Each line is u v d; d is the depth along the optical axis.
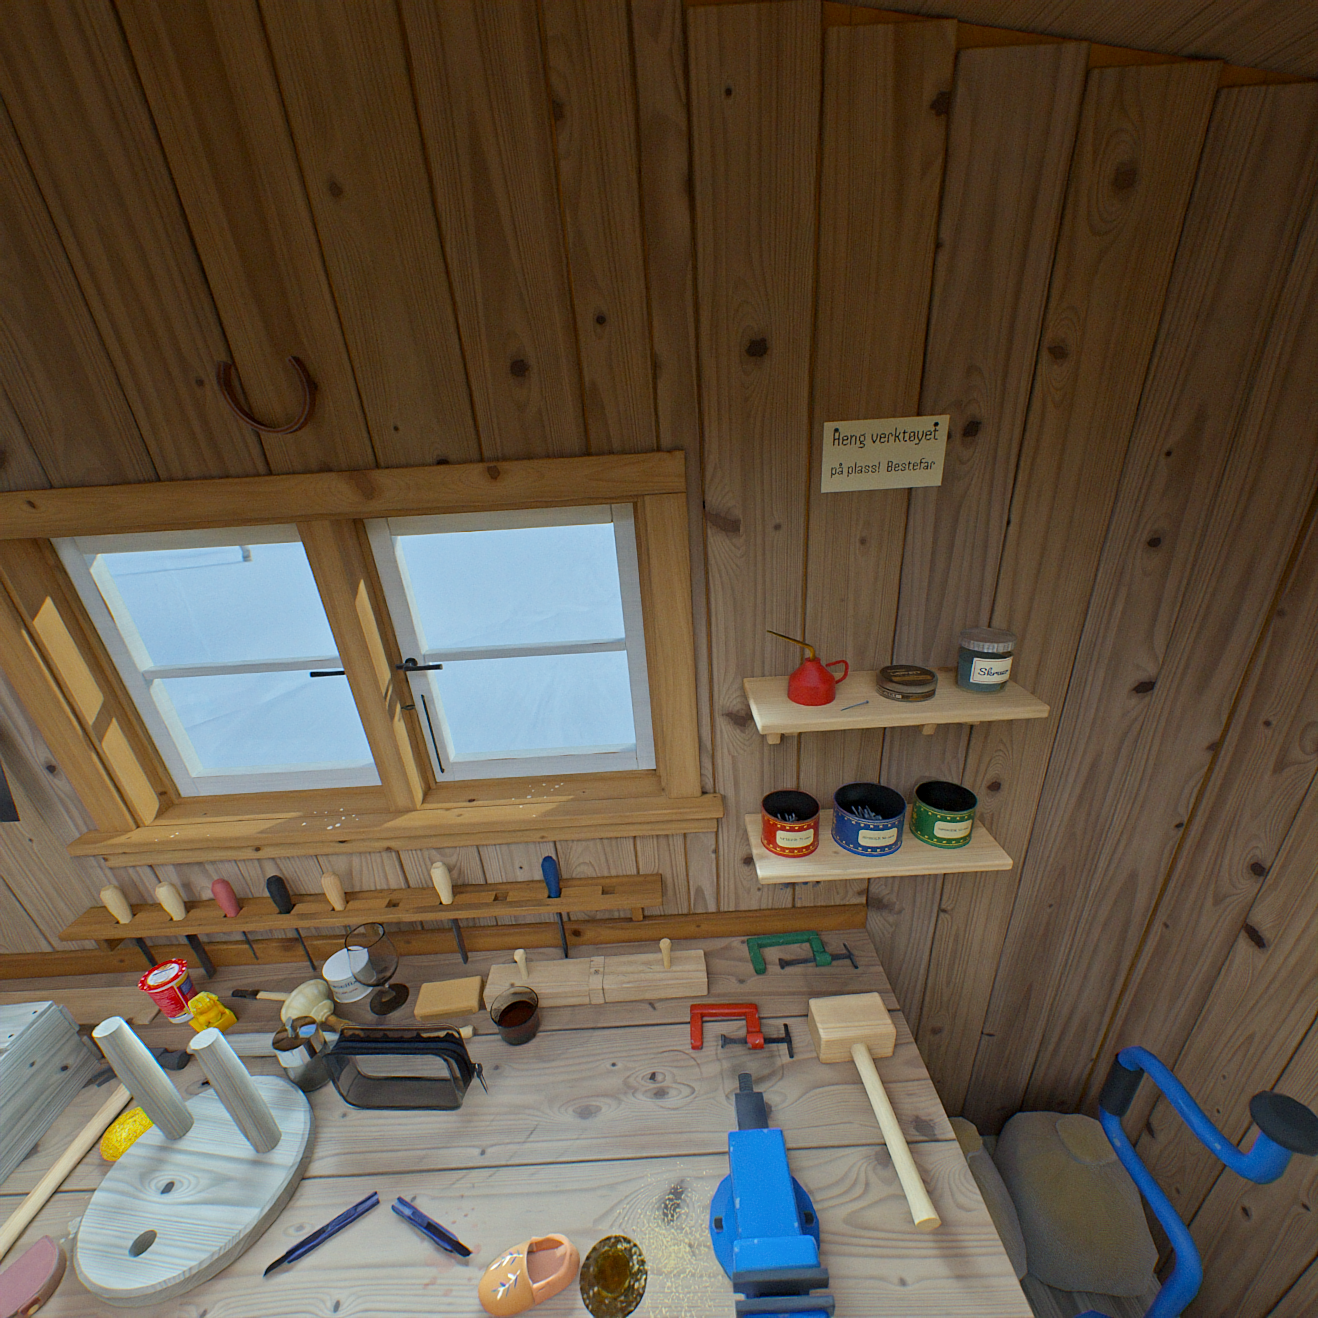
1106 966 1.304
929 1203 0.746
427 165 0.696
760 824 1.066
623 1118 0.901
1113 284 0.754
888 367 0.789
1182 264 0.747
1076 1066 1.457
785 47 0.653
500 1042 1.026
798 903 1.200
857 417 0.814
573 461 0.815
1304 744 0.919
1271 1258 1.032
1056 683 0.998
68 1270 0.768
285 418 0.800
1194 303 0.766
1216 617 0.955
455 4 0.632
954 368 0.793
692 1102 0.916
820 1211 0.781
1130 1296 1.177
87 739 0.992
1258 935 1.015
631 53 0.659
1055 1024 1.385
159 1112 0.842
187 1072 1.007
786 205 0.713
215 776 1.133
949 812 0.946
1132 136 0.692
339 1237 0.784
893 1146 0.808
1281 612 0.939
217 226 0.709
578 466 0.818
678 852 1.139
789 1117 0.889
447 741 1.125
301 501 0.829
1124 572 0.918
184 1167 0.838
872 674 0.961
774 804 1.039
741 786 1.074
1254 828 1.009
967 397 0.809
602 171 0.696
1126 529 0.889
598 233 0.721
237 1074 0.789
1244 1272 1.087
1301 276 0.757
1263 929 1.005
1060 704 1.016
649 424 0.814
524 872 1.149
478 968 1.173
